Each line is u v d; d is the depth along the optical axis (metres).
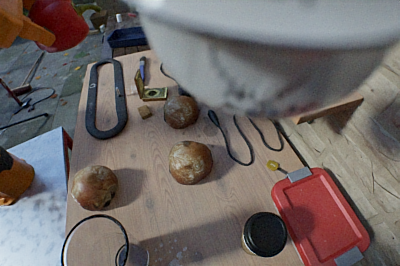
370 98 0.260
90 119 0.527
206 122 0.524
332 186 0.331
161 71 0.680
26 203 0.498
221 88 0.050
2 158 0.456
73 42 0.243
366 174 0.295
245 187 0.401
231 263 0.305
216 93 0.054
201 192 0.396
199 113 0.546
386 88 0.232
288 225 0.296
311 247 0.265
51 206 0.498
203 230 0.345
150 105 0.570
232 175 0.421
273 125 0.516
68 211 0.359
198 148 0.397
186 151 0.386
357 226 0.280
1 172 0.455
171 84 0.637
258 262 0.304
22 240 0.429
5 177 0.467
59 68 2.411
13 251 0.409
